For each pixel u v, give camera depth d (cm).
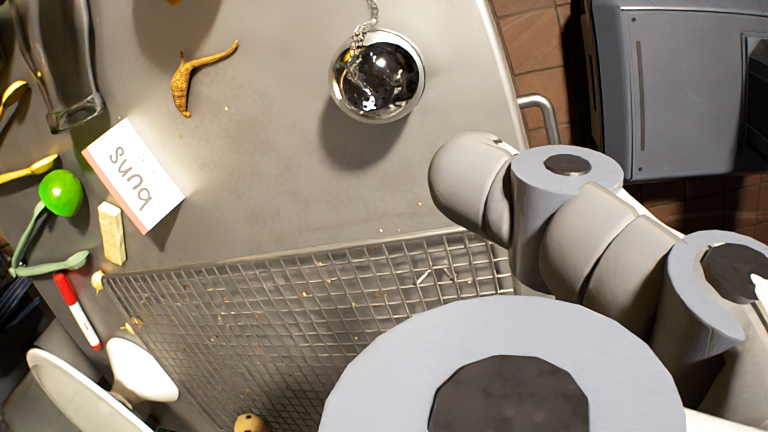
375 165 28.2
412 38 23.3
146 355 49.3
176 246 37.1
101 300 46.7
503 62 22.9
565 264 5.3
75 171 35.8
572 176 5.9
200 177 32.2
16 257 45.0
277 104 27.4
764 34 57.0
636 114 78.0
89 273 44.4
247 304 35.4
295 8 23.7
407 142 26.8
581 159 6.3
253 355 39.7
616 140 85.7
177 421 60.4
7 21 28.2
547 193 5.7
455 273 31.2
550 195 5.7
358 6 22.9
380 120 21.5
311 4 23.4
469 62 23.2
